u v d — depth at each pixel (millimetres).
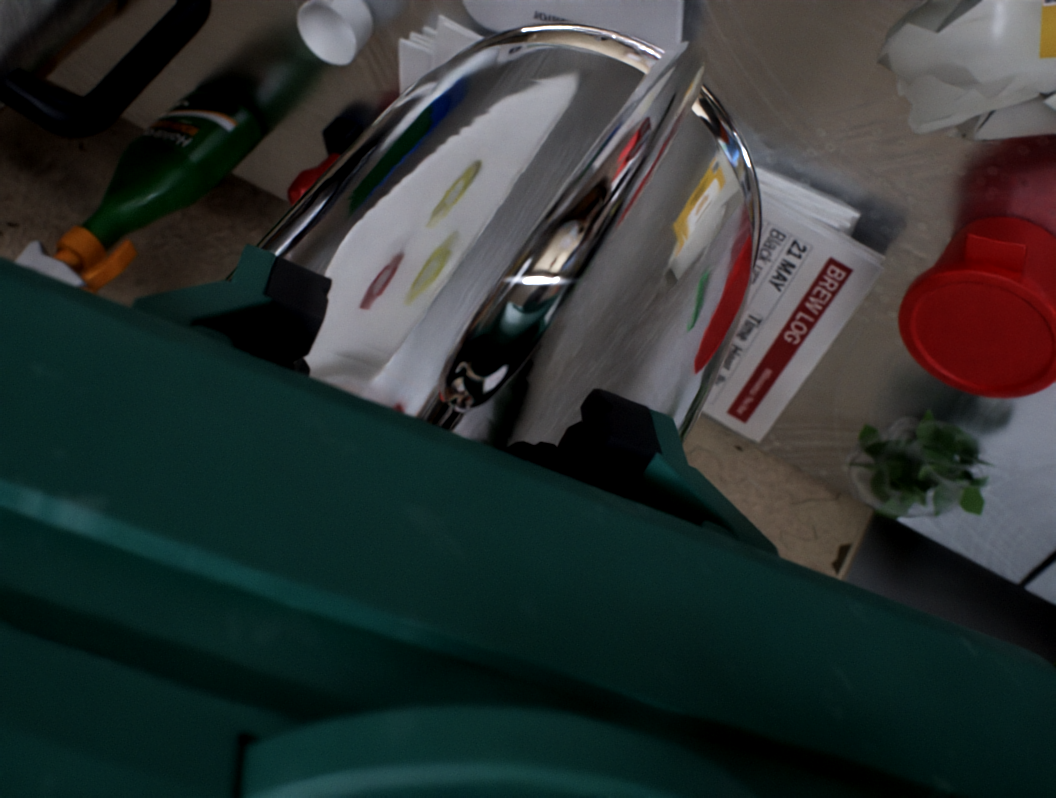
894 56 510
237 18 800
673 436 187
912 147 591
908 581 947
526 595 117
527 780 79
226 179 1125
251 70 836
